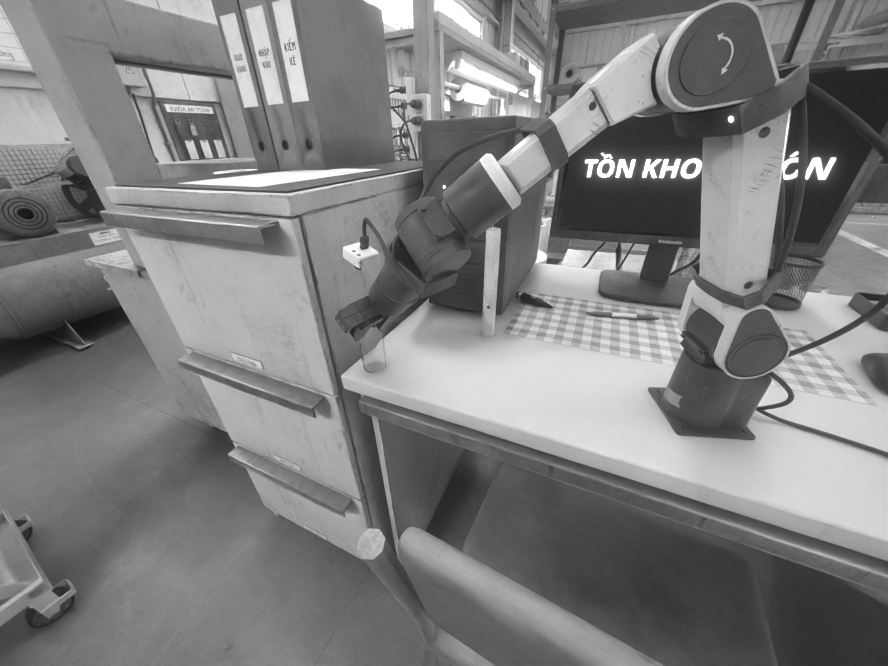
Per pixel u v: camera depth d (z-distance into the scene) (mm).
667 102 255
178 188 514
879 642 532
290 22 605
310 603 893
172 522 1099
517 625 210
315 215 460
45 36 665
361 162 815
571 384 507
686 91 244
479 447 469
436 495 1079
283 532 1059
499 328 662
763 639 452
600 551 553
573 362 556
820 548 333
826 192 588
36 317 1861
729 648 445
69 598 889
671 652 443
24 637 850
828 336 314
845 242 3459
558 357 570
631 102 264
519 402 477
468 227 326
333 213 491
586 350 586
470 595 224
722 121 263
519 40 10477
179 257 583
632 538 569
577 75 2328
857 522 319
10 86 1967
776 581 774
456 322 690
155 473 1267
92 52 725
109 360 1959
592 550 555
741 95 242
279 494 946
